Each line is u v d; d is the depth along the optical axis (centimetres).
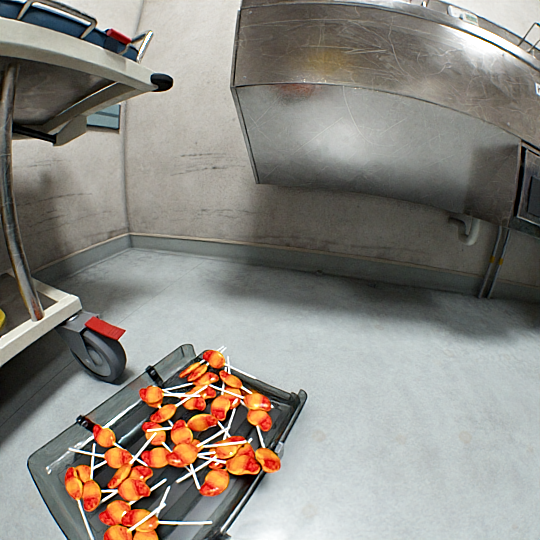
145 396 30.6
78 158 77.8
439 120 33.4
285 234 105.1
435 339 59.7
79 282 82.0
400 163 48.5
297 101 40.0
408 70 29.1
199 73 82.1
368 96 34.8
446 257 89.8
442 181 48.5
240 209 105.4
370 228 94.9
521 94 20.9
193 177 104.2
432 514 16.3
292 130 47.9
